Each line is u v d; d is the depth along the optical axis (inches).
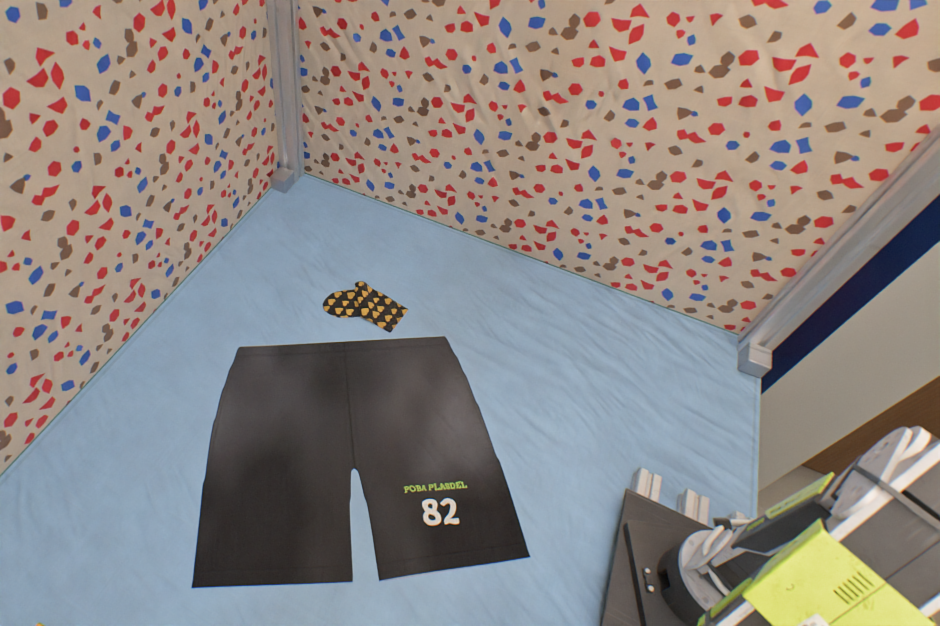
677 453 34.29
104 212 31.81
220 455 33.16
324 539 30.33
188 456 33.15
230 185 42.81
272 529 30.57
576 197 38.97
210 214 41.77
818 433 55.05
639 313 41.26
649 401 36.55
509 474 33.09
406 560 29.79
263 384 36.31
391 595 28.78
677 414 36.01
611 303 41.78
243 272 42.55
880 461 16.04
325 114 44.64
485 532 30.84
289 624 27.81
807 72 28.08
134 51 29.50
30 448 33.15
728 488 32.99
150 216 35.59
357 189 48.55
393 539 30.42
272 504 31.43
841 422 52.94
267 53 40.82
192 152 37.09
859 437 60.18
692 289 39.50
